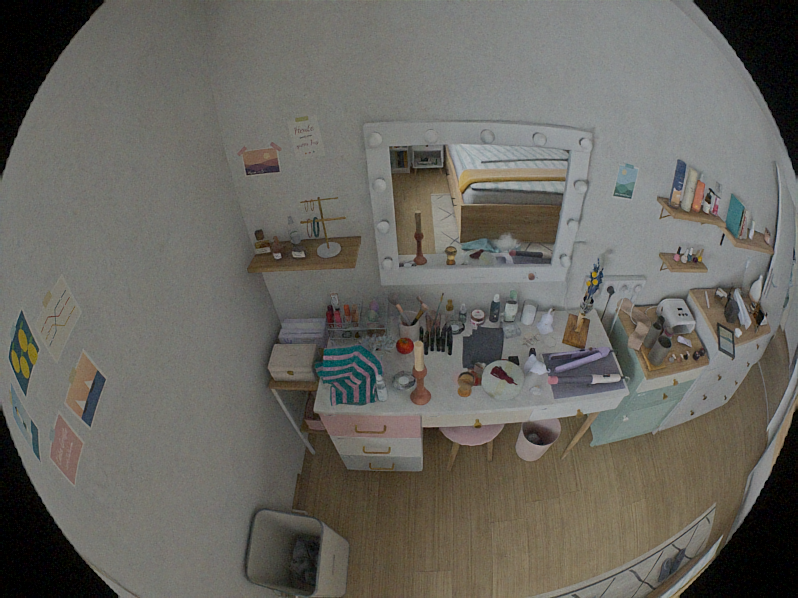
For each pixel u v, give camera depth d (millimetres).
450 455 1611
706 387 1288
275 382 1391
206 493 858
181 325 883
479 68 905
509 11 755
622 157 1036
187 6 591
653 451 1543
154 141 699
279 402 1461
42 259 342
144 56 523
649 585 710
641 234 1239
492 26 802
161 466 680
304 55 888
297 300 1560
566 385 1204
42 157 260
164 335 799
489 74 915
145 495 569
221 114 1004
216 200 1075
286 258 1252
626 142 994
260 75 923
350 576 1264
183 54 706
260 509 1110
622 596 782
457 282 1401
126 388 614
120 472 505
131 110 564
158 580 400
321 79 946
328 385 1300
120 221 614
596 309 1528
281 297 1552
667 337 1153
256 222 1300
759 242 970
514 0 723
